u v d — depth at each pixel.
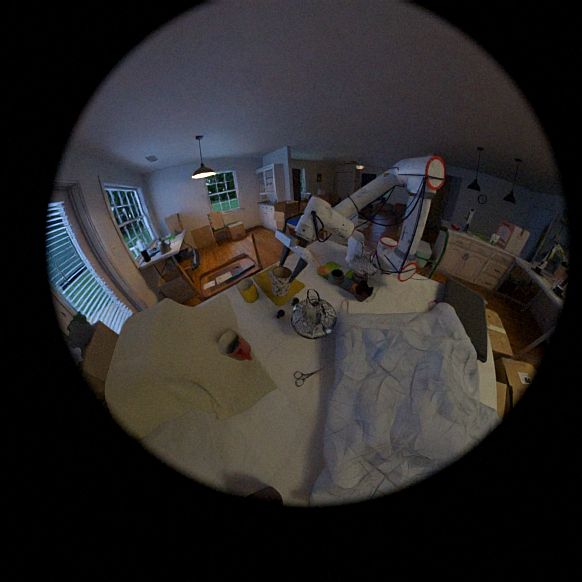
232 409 0.147
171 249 1.382
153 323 0.207
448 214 3.133
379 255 0.623
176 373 0.149
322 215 0.384
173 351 0.197
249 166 3.305
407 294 0.509
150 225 1.600
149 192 1.520
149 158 0.933
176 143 1.010
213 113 0.774
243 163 3.130
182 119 0.628
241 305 0.510
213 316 0.434
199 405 0.112
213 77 0.337
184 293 1.317
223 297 0.540
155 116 0.366
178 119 0.594
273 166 2.753
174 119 0.560
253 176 3.533
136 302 0.672
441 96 0.345
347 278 0.664
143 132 0.423
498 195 1.120
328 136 2.038
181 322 0.316
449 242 1.369
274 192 3.141
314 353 0.335
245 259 2.380
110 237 0.459
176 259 2.149
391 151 2.475
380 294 0.540
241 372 0.257
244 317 0.455
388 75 0.388
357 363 0.238
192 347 0.270
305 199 5.094
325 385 0.239
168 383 0.102
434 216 4.309
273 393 0.214
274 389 0.225
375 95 0.677
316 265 0.785
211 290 1.587
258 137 1.825
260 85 0.579
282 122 1.382
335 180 6.871
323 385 0.239
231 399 0.173
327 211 0.387
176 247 1.440
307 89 0.705
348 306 0.504
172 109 0.426
